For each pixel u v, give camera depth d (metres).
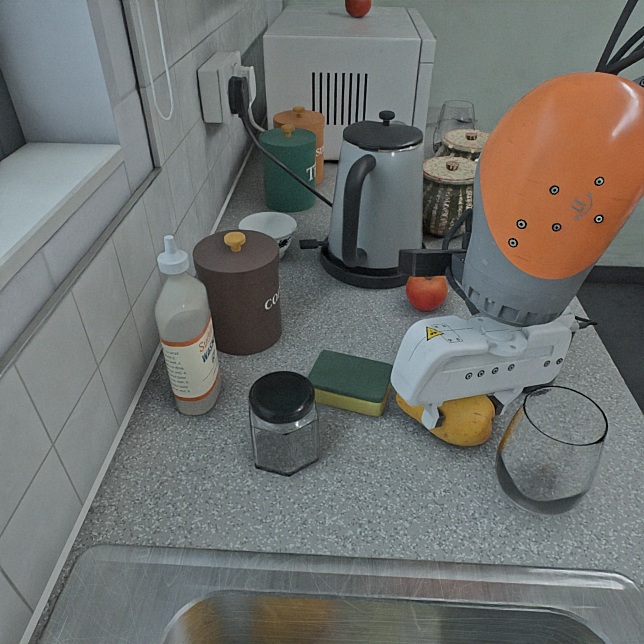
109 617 0.439
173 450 0.579
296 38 1.076
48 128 0.590
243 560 0.478
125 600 0.450
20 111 0.580
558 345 0.547
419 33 1.125
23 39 0.535
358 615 0.468
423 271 0.540
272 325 0.701
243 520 0.513
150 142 0.675
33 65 0.549
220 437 0.594
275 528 0.507
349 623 0.476
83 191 0.514
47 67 0.550
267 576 0.468
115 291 0.571
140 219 0.632
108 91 0.564
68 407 0.482
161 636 0.429
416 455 0.577
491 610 0.452
